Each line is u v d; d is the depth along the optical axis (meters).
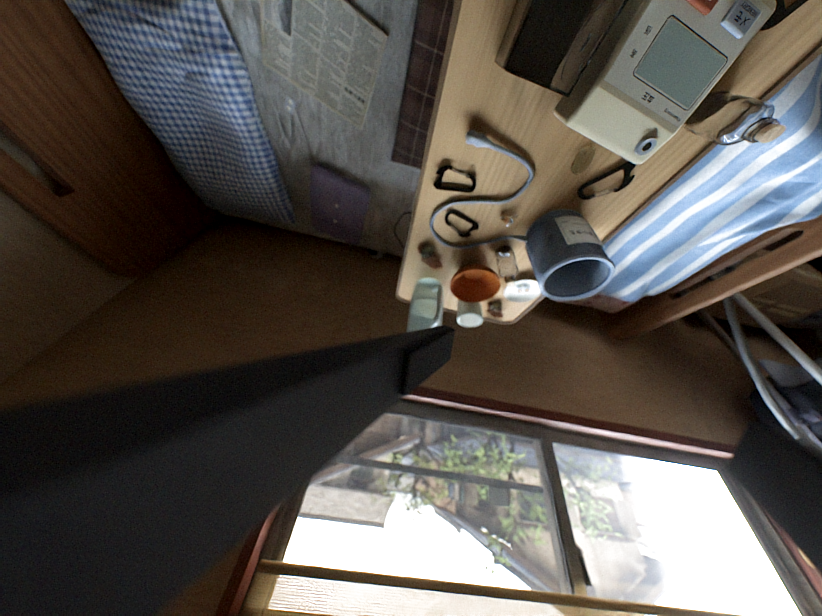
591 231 0.351
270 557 0.522
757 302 1.045
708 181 0.512
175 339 0.700
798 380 0.942
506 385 0.834
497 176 0.367
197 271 0.860
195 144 0.649
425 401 0.773
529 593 0.538
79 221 0.584
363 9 0.471
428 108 0.518
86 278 0.668
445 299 0.649
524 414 0.763
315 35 0.501
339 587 0.491
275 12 0.482
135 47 0.485
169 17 0.454
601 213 0.394
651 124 0.244
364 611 0.479
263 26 0.500
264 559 0.513
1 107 0.446
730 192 0.522
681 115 0.239
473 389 0.798
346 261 1.052
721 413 0.958
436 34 0.428
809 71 0.395
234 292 0.838
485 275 0.535
